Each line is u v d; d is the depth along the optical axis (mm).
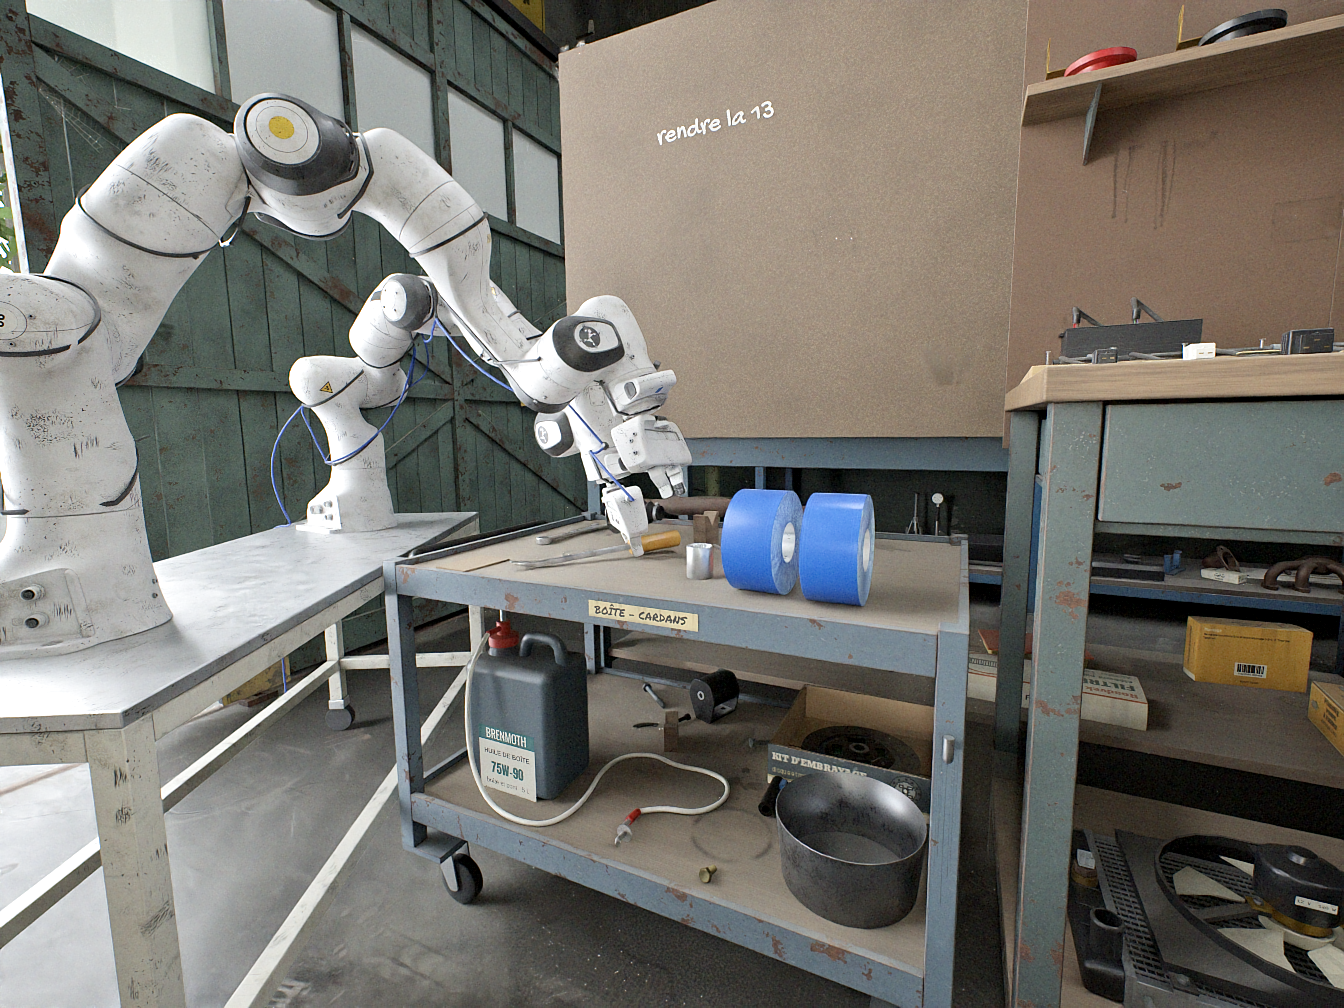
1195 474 523
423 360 2435
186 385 1697
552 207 3177
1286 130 904
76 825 1297
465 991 903
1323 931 693
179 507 1714
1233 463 512
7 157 1390
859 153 1198
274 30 1900
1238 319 951
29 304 576
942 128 1132
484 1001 887
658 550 1125
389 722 1726
